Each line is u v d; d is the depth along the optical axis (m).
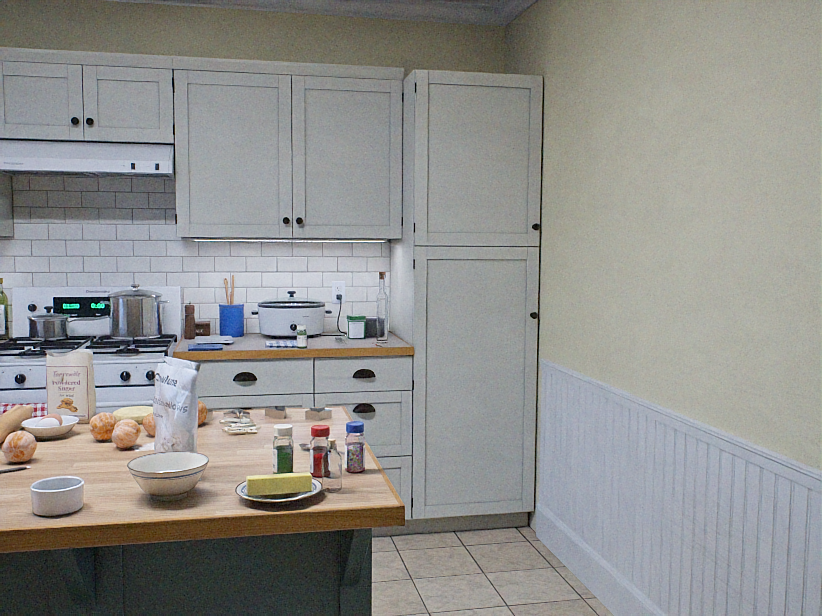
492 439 3.835
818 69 1.970
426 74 3.610
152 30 3.919
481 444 3.826
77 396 2.122
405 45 4.178
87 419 2.134
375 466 1.762
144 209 3.978
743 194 2.269
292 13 4.047
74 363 2.115
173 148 3.670
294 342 3.733
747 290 2.256
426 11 4.145
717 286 2.398
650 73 2.774
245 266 4.104
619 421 3.019
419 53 4.196
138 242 3.986
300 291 4.172
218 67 3.674
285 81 3.748
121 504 1.501
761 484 2.195
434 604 3.137
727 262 2.347
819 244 1.973
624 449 2.982
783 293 2.106
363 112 3.843
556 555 3.614
